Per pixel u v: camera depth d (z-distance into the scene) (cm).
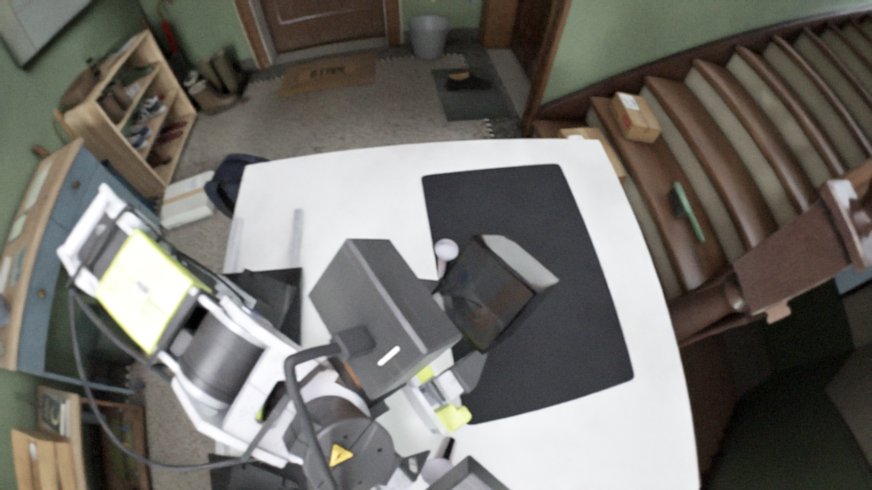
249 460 15.4
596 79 138.6
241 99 190.4
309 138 171.2
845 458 52.9
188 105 171.3
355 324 14.5
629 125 125.6
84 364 91.2
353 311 14.5
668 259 113.2
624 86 138.6
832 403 110.6
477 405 51.3
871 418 55.9
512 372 53.9
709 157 107.0
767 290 41.3
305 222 66.5
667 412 49.9
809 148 82.5
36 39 41.9
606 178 74.5
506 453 47.9
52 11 44.2
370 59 206.3
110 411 91.4
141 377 107.5
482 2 192.5
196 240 140.9
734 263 49.9
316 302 16.0
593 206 70.5
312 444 11.1
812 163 82.6
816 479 60.4
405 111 181.5
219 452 43.1
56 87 72.2
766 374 283.4
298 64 205.8
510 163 75.0
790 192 82.5
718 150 110.0
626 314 59.2
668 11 98.9
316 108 183.0
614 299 60.6
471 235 65.7
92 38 87.9
